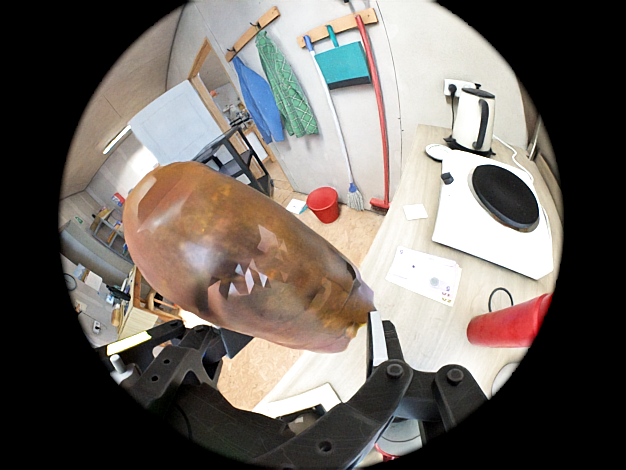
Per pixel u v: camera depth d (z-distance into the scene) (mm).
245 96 904
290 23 414
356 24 321
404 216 322
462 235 188
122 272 1517
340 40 432
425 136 480
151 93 1256
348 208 1549
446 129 468
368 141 874
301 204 1788
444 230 217
